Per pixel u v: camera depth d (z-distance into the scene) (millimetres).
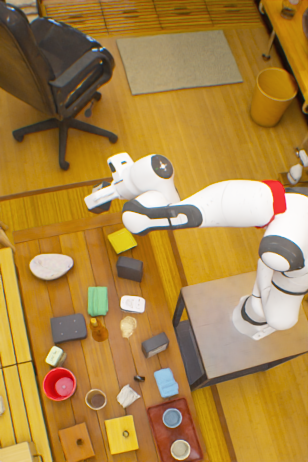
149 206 984
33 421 1589
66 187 2289
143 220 993
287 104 2380
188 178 2416
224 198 878
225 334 1512
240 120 2569
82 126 2286
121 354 1400
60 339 1341
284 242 839
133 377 1389
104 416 1347
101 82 1938
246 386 2187
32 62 1477
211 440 2098
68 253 1451
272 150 2552
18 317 1669
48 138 2343
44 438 1581
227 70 2641
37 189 2261
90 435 1327
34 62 1484
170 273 2266
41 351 1362
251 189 845
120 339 1411
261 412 2168
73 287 1427
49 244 1449
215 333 1507
